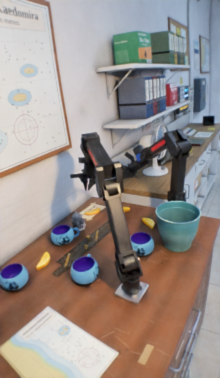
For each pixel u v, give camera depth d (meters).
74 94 1.329
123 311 0.783
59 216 1.360
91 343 0.684
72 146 1.374
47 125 1.162
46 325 0.752
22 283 0.899
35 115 1.091
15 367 0.625
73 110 1.341
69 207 1.425
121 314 0.773
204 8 3.663
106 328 0.732
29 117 1.064
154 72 2.227
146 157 1.289
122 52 1.504
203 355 1.424
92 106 1.485
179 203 1.072
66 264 1.008
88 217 1.350
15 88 0.978
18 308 0.827
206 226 1.165
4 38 0.886
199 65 3.718
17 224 1.116
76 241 1.157
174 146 1.051
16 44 0.939
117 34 1.470
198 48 3.550
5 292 0.900
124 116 1.704
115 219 0.807
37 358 0.647
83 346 0.677
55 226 1.300
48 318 0.776
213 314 1.694
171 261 0.972
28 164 1.096
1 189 1.018
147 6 1.932
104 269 0.968
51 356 0.652
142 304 0.800
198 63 3.628
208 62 4.207
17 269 0.976
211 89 4.615
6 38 0.893
